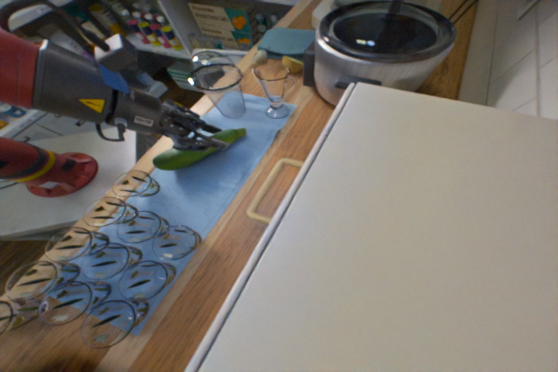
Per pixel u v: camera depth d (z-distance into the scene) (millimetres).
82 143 627
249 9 1077
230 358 108
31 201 540
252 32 1187
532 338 110
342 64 312
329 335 112
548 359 106
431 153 166
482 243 133
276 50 504
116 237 320
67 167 529
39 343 261
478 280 123
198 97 1722
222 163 380
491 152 165
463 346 109
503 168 158
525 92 265
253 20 1147
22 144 457
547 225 138
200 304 277
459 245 133
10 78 161
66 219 516
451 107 189
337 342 111
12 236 535
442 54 300
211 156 387
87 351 256
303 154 387
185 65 1599
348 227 139
